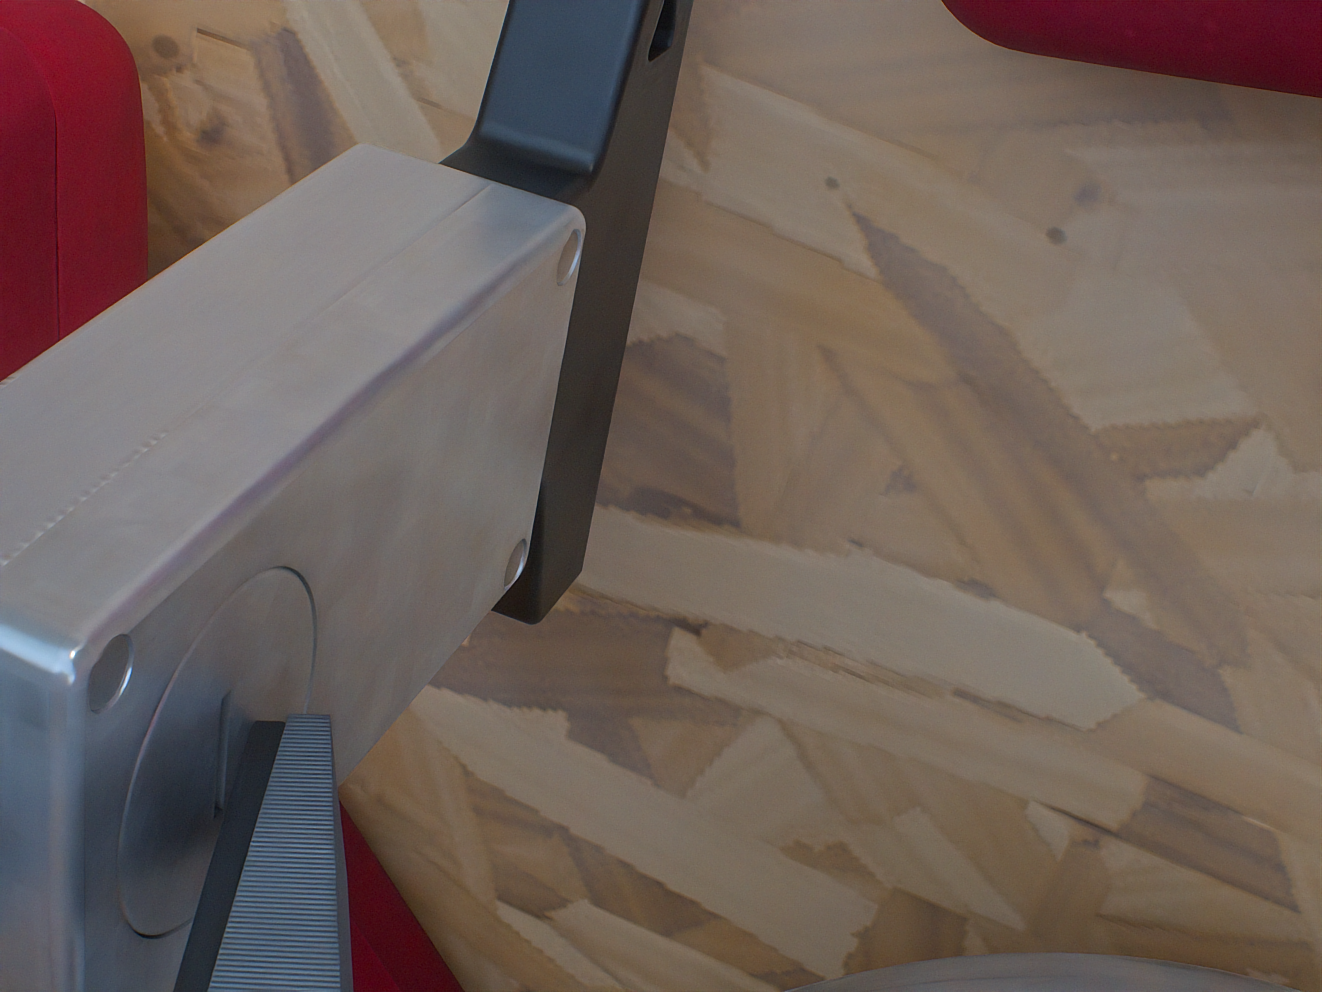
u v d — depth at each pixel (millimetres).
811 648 188
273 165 185
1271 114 152
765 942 205
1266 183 154
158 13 182
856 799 193
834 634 186
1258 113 152
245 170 186
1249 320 160
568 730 202
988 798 188
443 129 177
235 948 92
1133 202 159
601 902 210
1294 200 154
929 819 191
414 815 214
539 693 201
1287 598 169
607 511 189
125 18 184
